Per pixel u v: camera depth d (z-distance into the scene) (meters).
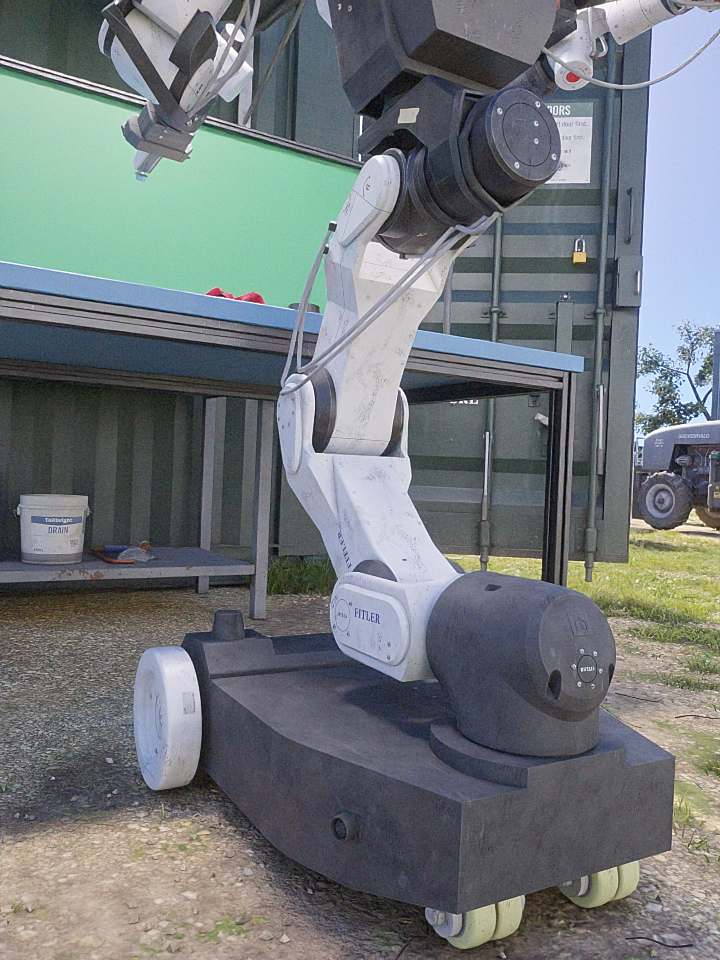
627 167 3.171
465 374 1.477
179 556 2.558
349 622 1.004
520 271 3.270
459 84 0.973
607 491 3.188
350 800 0.803
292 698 1.019
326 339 1.198
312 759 0.839
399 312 1.138
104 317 1.129
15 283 1.048
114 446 2.800
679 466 8.341
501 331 3.270
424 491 3.320
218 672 1.101
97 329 1.121
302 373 1.202
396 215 1.004
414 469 3.338
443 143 0.919
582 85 1.395
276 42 3.073
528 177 0.883
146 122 1.309
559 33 1.351
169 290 1.160
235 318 1.217
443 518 3.278
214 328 1.211
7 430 2.622
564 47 1.368
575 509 3.218
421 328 3.311
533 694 0.775
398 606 0.910
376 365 1.165
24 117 1.835
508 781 0.759
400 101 1.005
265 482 2.426
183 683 1.076
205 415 2.860
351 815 0.798
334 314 1.177
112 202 1.948
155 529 2.911
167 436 2.909
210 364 1.750
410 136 1.087
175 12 0.945
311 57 3.152
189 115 1.040
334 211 2.285
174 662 1.099
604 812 0.808
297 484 1.192
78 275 1.090
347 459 1.174
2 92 1.808
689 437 8.106
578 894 0.837
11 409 2.623
